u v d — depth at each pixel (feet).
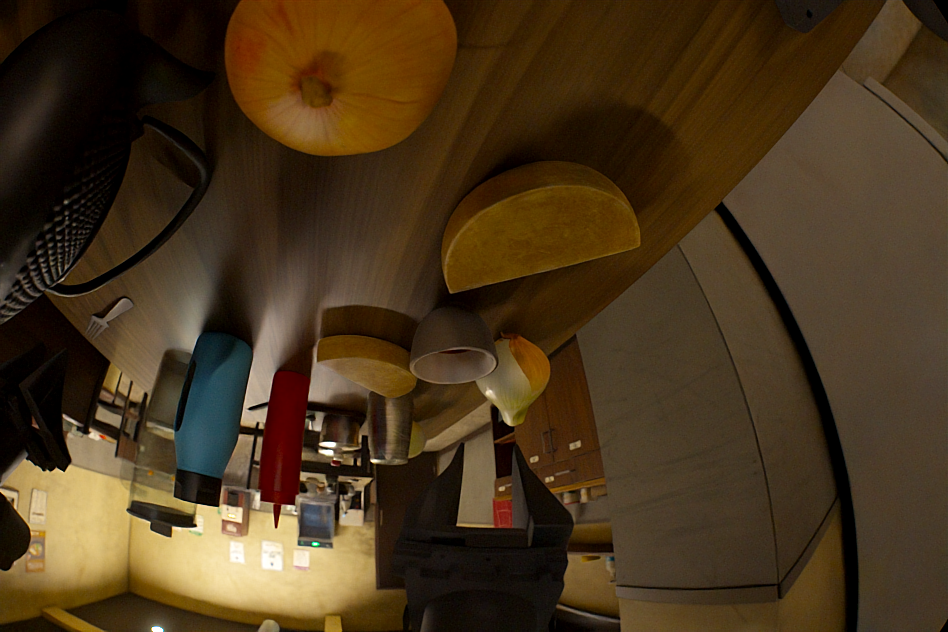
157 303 0.873
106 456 7.786
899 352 0.814
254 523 11.210
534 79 0.437
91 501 6.277
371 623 10.439
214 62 0.342
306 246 0.741
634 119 0.483
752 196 2.092
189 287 0.823
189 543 9.441
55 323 0.889
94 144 0.191
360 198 0.638
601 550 4.730
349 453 2.059
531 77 0.434
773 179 1.855
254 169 0.541
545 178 0.536
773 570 0.649
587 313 1.054
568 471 5.052
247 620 8.596
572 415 5.444
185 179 0.522
